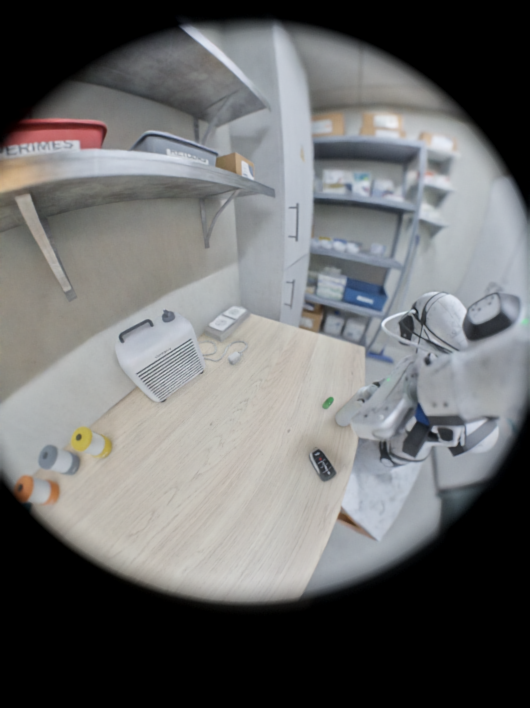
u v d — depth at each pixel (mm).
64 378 221
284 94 250
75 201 144
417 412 127
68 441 201
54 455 118
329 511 136
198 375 483
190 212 448
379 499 177
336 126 523
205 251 566
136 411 348
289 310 932
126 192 211
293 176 502
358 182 714
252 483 212
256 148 413
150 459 239
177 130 264
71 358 240
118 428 290
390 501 157
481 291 431
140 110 156
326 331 1549
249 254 706
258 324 715
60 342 214
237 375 481
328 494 168
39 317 166
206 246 556
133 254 341
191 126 287
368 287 1257
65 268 201
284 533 114
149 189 240
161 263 426
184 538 100
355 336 1364
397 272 1057
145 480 192
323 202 1146
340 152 750
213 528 125
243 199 571
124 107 125
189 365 411
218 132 372
